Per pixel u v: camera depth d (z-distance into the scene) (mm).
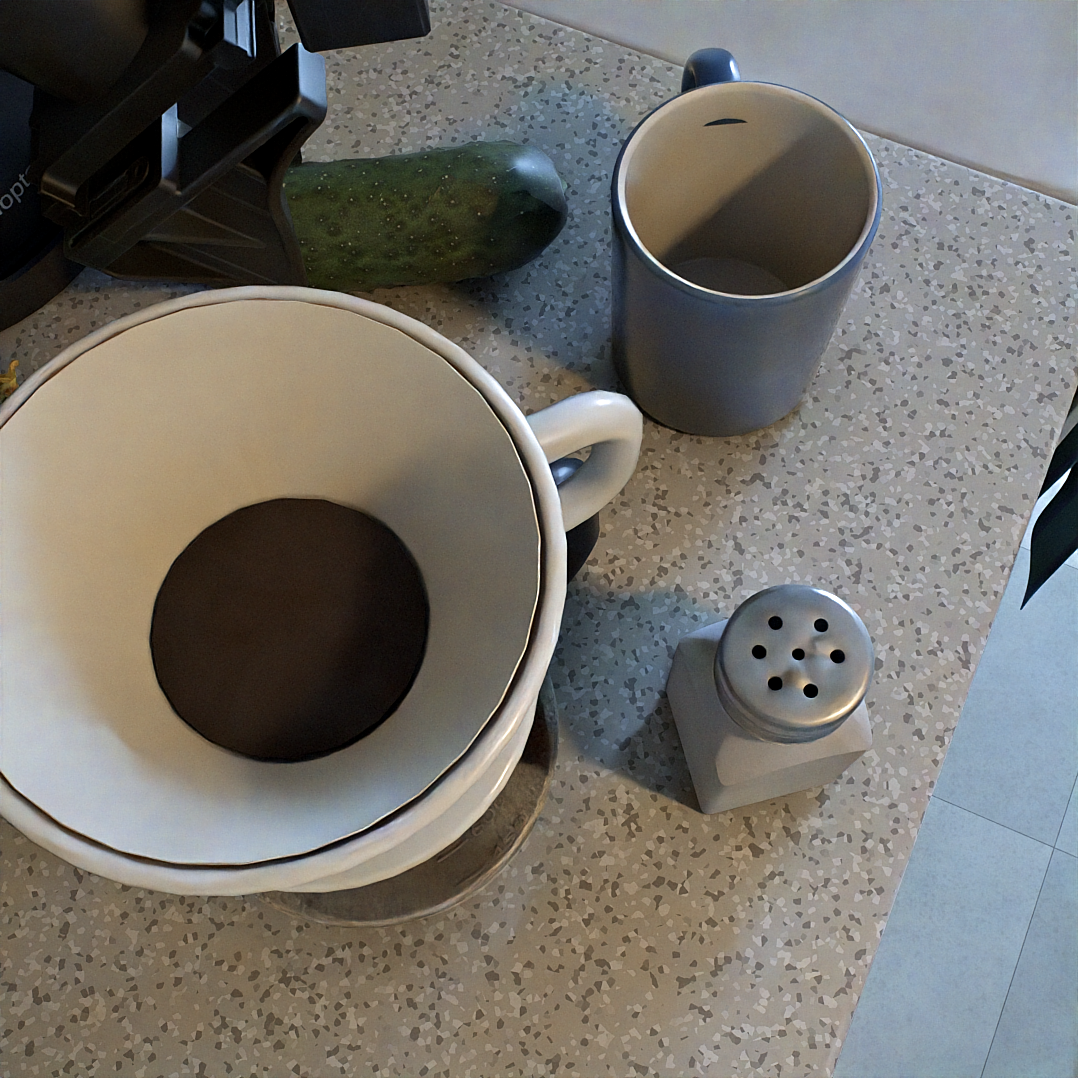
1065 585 1393
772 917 394
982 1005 1246
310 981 388
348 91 501
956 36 517
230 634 267
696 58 403
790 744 333
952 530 437
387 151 491
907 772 409
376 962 390
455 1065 380
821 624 346
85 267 474
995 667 1362
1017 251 475
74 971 389
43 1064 380
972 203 482
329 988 387
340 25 288
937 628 425
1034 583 905
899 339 462
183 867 213
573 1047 381
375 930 393
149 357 249
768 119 394
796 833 402
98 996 387
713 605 428
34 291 458
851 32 518
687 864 399
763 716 318
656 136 387
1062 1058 1229
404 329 246
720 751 348
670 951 390
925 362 459
